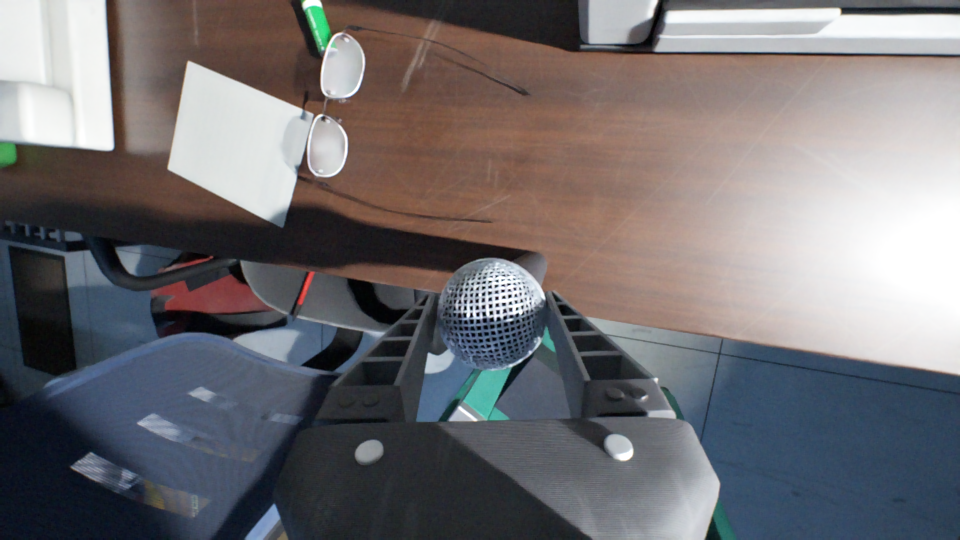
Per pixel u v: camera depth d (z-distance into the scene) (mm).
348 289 719
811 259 252
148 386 564
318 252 356
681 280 275
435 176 314
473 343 151
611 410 95
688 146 262
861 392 895
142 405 531
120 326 1568
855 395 899
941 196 229
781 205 252
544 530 63
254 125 353
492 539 62
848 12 197
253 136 355
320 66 328
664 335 997
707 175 261
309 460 78
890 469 900
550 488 70
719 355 968
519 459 76
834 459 930
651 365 1017
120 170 410
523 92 286
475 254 314
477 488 70
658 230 275
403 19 302
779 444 959
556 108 281
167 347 650
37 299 1687
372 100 319
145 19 372
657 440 79
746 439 979
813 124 241
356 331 825
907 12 191
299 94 337
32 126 337
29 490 424
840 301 251
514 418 872
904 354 245
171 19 363
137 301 1518
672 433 81
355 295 717
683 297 277
